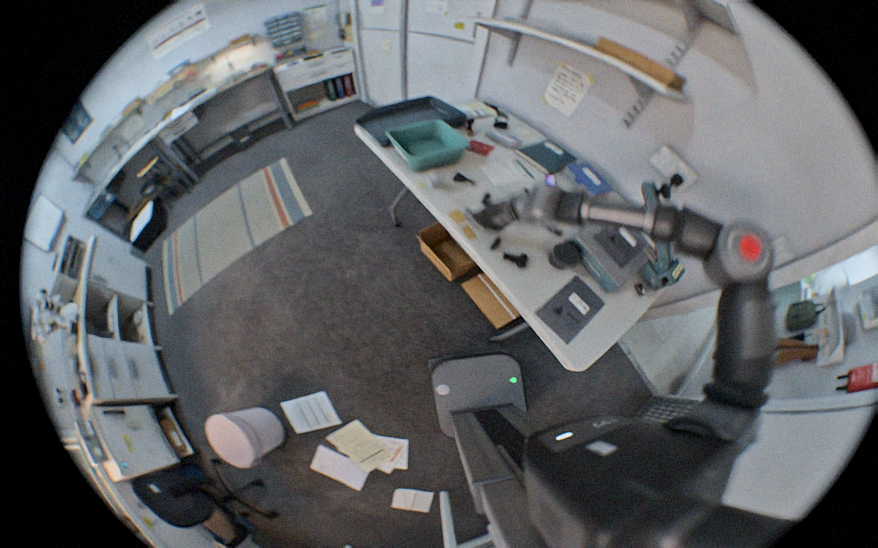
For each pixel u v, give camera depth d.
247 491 0.674
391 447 0.987
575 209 0.317
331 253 1.314
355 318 1.208
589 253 0.554
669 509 0.059
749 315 0.146
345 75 1.590
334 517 0.738
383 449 0.974
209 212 1.311
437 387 0.915
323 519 0.713
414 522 0.803
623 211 0.280
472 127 0.771
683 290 0.721
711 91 0.225
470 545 0.711
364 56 1.295
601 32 0.294
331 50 1.263
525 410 0.912
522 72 0.640
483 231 0.608
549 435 0.235
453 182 0.656
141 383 0.541
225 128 1.413
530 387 1.177
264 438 0.741
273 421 0.898
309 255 1.295
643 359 1.287
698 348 1.357
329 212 1.405
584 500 0.102
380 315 1.229
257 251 1.262
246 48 0.685
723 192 0.404
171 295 1.048
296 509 0.708
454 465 0.987
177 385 0.846
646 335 1.346
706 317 1.463
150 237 1.076
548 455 0.191
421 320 1.244
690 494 0.062
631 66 0.263
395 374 1.135
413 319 1.241
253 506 0.621
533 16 0.362
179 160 1.028
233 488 0.647
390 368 1.143
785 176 0.193
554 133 0.788
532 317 0.546
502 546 0.163
